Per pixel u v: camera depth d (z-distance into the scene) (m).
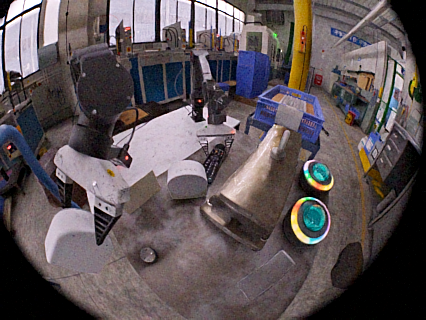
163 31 2.380
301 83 1.097
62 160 0.100
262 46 3.923
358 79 1.937
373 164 0.475
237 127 0.817
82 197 0.631
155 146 0.593
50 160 0.484
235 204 0.160
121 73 0.104
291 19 4.992
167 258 0.166
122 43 1.488
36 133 0.875
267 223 0.124
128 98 0.107
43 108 1.415
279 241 0.181
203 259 0.170
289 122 0.569
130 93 0.109
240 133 0.610
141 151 0.555
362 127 1.540
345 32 2.724
